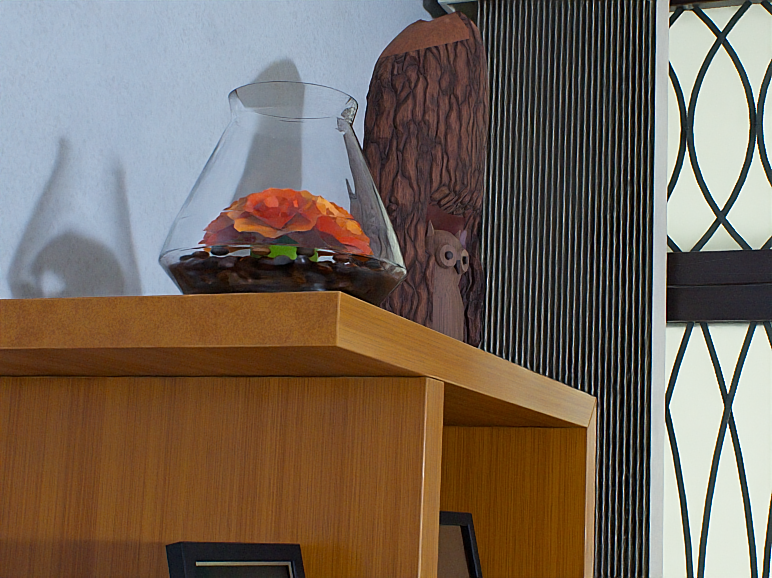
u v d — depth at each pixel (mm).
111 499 1183
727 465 2204
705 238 2273
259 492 1131
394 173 1487
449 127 1523
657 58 2186
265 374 1136
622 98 2221
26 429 1227
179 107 1606
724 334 2240
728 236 2271
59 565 1191
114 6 1486
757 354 2215
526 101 2264
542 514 1557
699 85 2315
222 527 1138
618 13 2216
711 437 2220
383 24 2187
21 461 1224
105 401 1201
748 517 2168
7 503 1222
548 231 2217
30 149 1346
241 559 1029
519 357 2195
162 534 1158
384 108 1508
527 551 1556
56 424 1216
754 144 2268
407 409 1094
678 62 2353
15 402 1237
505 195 2250
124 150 1498
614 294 2146
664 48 2232
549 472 1562
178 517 1155
